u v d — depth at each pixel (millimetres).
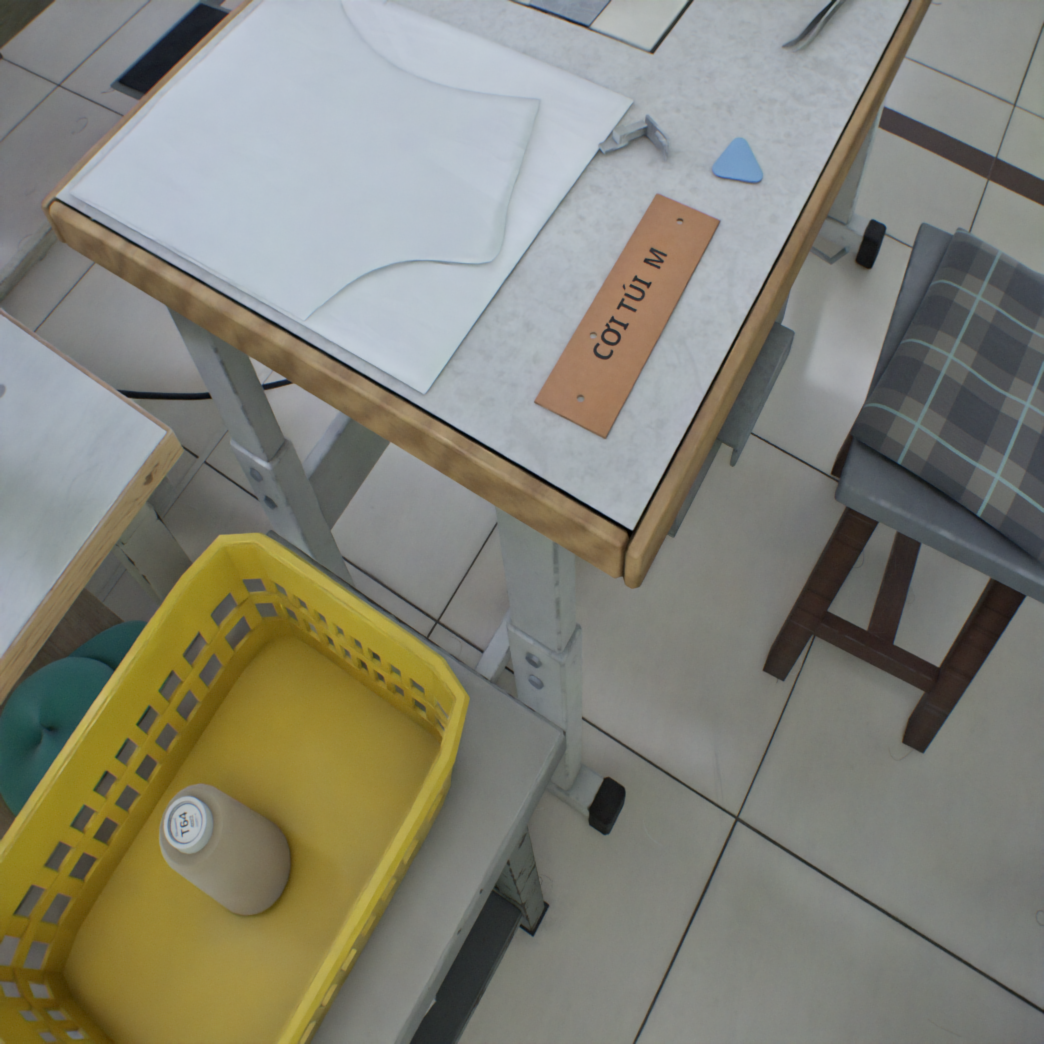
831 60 676
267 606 637
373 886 456
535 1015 1074
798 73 670
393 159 635
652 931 1111
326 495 1042
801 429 1421
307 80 682
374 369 559
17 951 492
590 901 1131
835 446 1406
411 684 553
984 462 820
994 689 1223
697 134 641
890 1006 1055
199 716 587
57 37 2003
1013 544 821
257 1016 517
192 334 744
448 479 1407
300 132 654
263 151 647
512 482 523
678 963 1093
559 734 590
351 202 618
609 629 1290
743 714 1228
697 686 1248
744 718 1225
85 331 1582
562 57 686
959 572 1303
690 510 1367
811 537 1339
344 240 601
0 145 1838
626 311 568
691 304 571
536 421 537
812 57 678
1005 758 1180
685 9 719
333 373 561
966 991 1056
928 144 1702
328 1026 516
